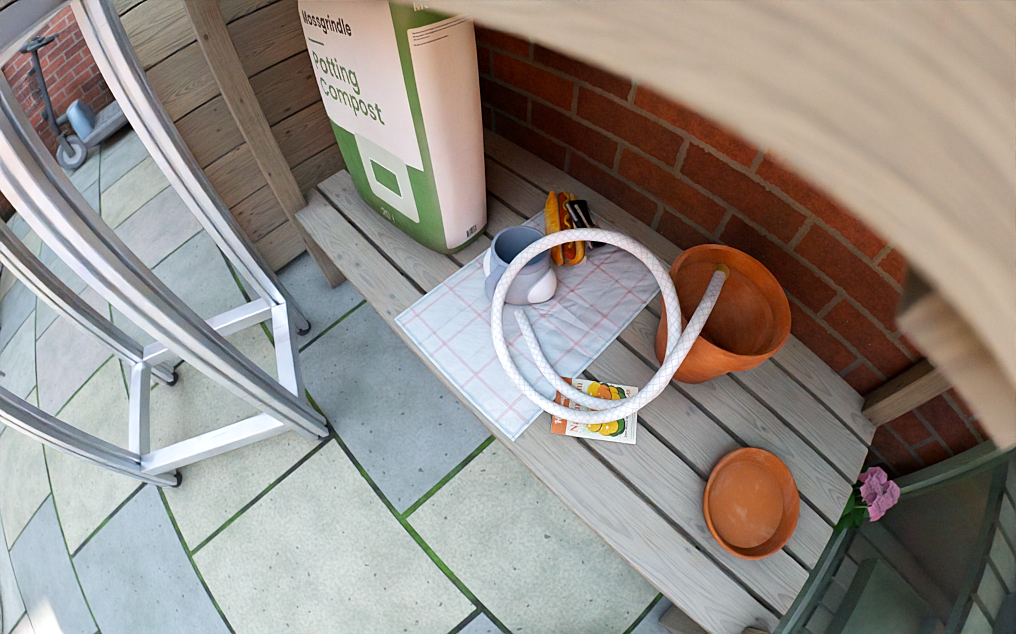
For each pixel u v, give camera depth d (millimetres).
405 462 748
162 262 1043
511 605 609
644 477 478
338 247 686
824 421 498
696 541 435
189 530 653
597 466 489
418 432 779
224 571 617
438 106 432
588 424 515
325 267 895
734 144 496
